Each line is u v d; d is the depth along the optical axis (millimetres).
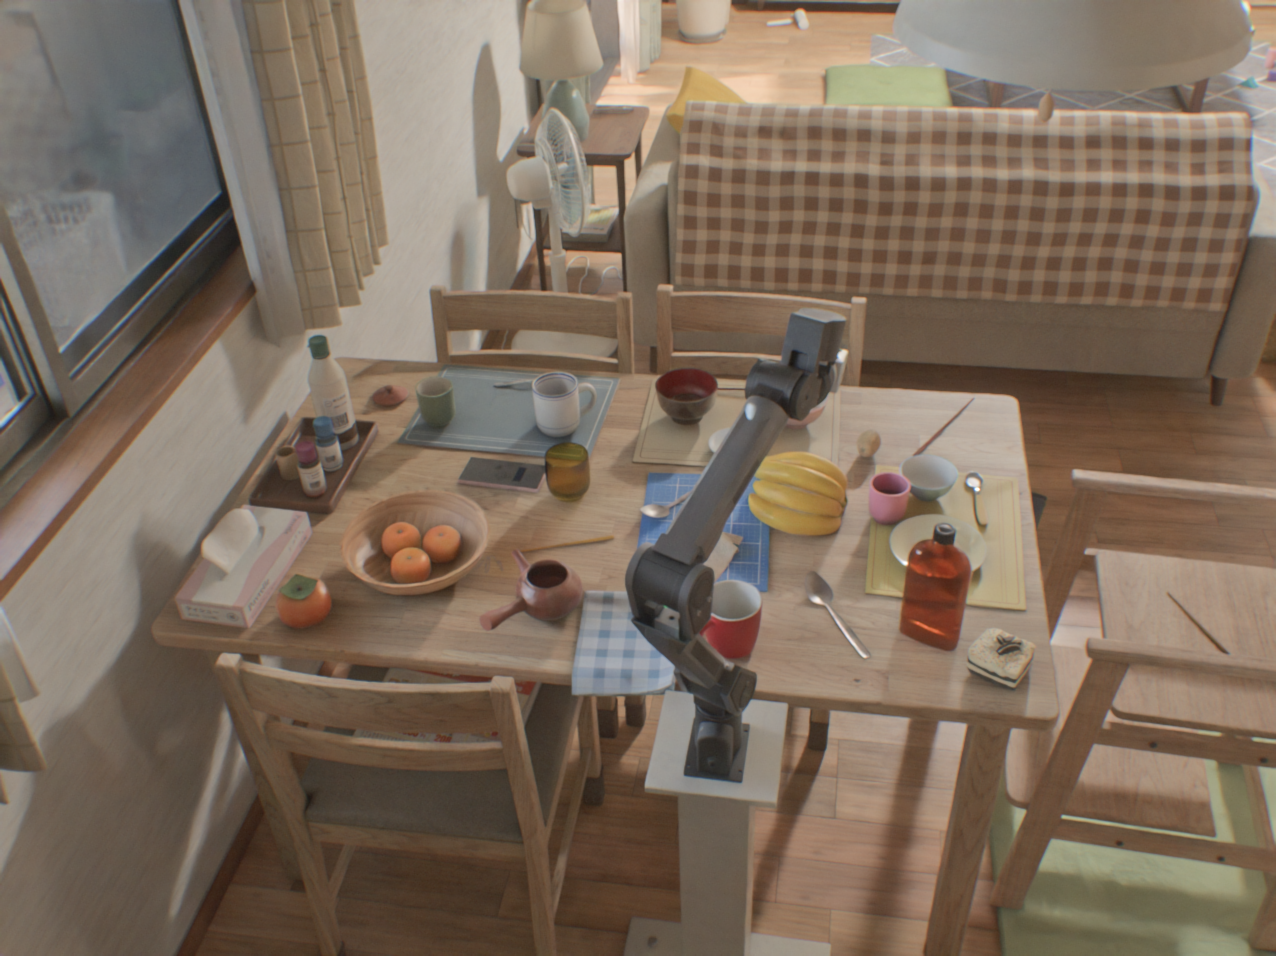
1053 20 1252
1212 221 3123
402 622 1930
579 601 1910
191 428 2154
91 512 1878
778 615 1913
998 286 3299
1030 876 2234
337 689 1705
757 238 3350
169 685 2144
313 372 2193
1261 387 3636
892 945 2260
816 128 3285
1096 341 3450
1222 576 2211
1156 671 2037
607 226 4137
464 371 2495
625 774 2591
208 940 2318
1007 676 1757
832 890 2355
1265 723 1942
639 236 3466
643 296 3585
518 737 1746
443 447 2292
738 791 1612
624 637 1879
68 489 1802
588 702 2337
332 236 2383
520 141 4155
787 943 2257
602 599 1938
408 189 3130
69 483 1814
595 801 2519
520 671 1848
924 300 3447
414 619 1935
